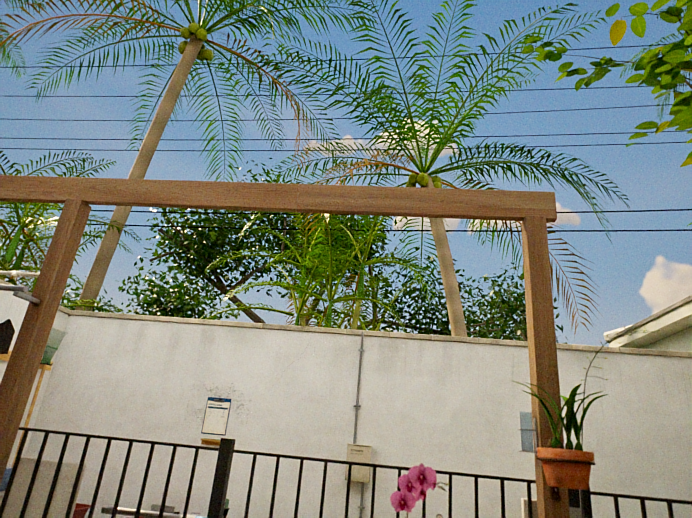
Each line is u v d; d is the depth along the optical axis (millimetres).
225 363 4474
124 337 4670
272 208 2256
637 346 6926
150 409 4371
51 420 4416
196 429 4262
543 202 2131
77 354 4647
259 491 4015
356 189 2248
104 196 2370
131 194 2359
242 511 3967
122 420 4355
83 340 4698
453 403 4144
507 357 4254
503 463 3924
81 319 4789
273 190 2290
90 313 4786
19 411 2015
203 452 4180
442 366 4276
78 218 2330
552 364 1833
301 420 4208
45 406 4474
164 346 4595
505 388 4152
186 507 1873
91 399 4459
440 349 4337
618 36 2558
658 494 3733
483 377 4206
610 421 3971
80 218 2344
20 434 4252
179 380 4451
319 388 4302
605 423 3969
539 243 2032
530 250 2023
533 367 1860
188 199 2315
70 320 4796
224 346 4539
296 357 4433
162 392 4422
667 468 3797
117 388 4477
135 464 4193
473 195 2178
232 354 4501
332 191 2257
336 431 4145
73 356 4643
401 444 4055
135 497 4087
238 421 4256
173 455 1954
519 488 3842
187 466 4147
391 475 3968
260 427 4218
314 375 4352
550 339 1871
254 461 1916
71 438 4334
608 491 3774
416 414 4138
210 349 4541
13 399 1982
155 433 4282
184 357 4534
